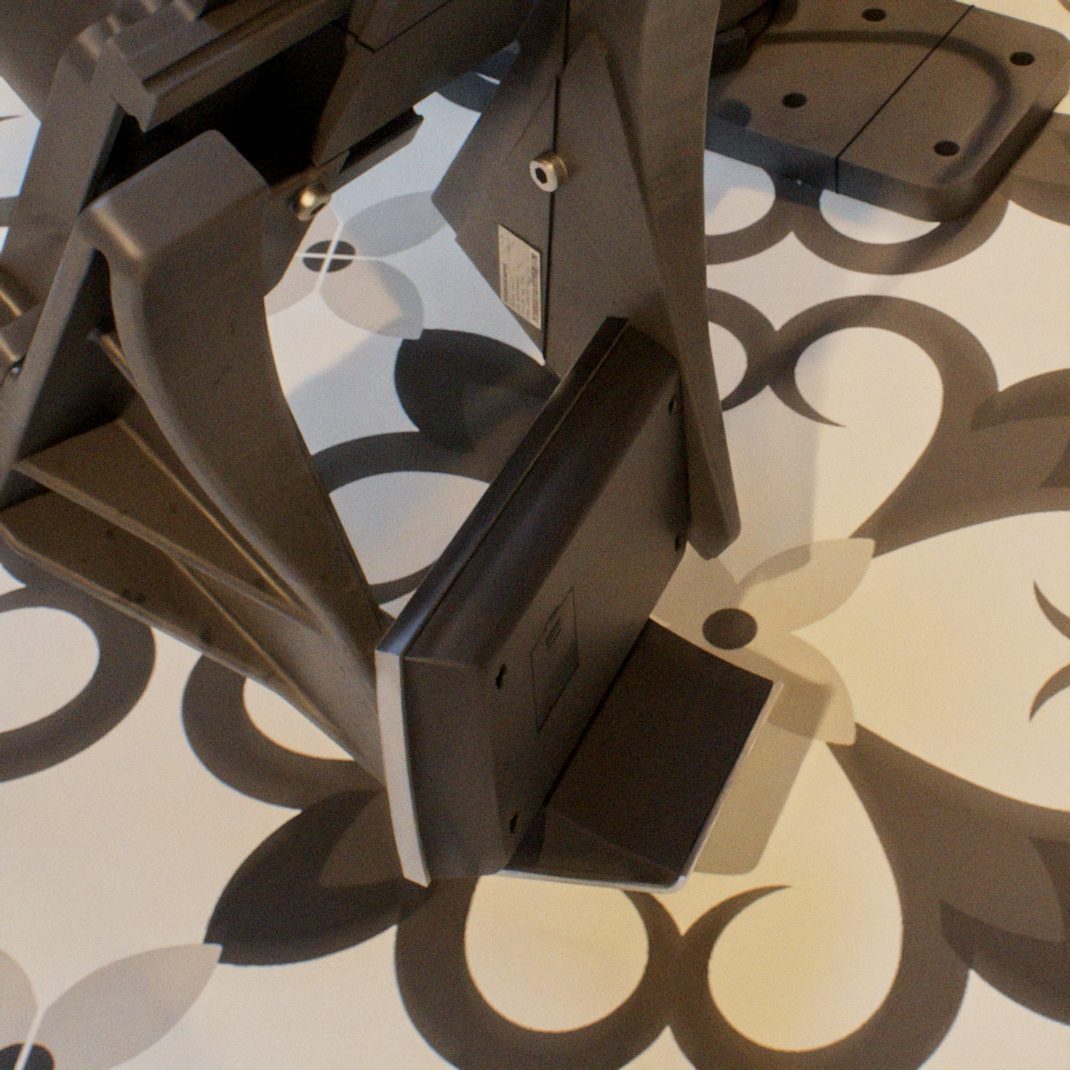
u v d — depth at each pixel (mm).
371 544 499
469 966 425
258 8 323
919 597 485
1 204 585
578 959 425
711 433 403
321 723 382
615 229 391
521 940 429
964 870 437
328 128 357
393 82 357
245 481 337
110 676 475
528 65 388
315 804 451
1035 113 592
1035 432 519
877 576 490
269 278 402
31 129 607
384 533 502
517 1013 418
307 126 364
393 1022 417
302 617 365
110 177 362
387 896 436
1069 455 514
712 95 594
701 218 391
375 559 496
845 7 620
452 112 609
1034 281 556
